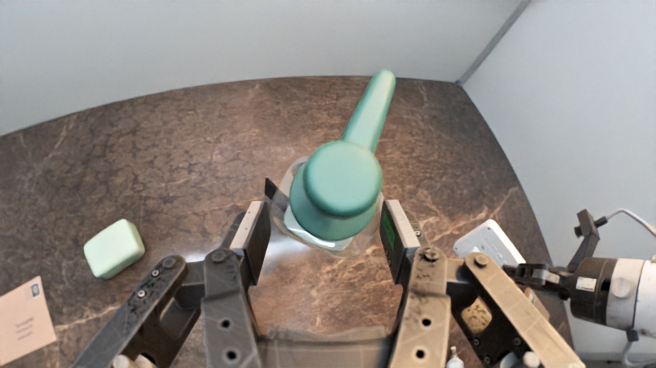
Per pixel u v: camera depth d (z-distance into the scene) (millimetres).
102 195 351
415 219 102
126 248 288
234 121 510
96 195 346
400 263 84
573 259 172
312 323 356
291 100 579
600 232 392
